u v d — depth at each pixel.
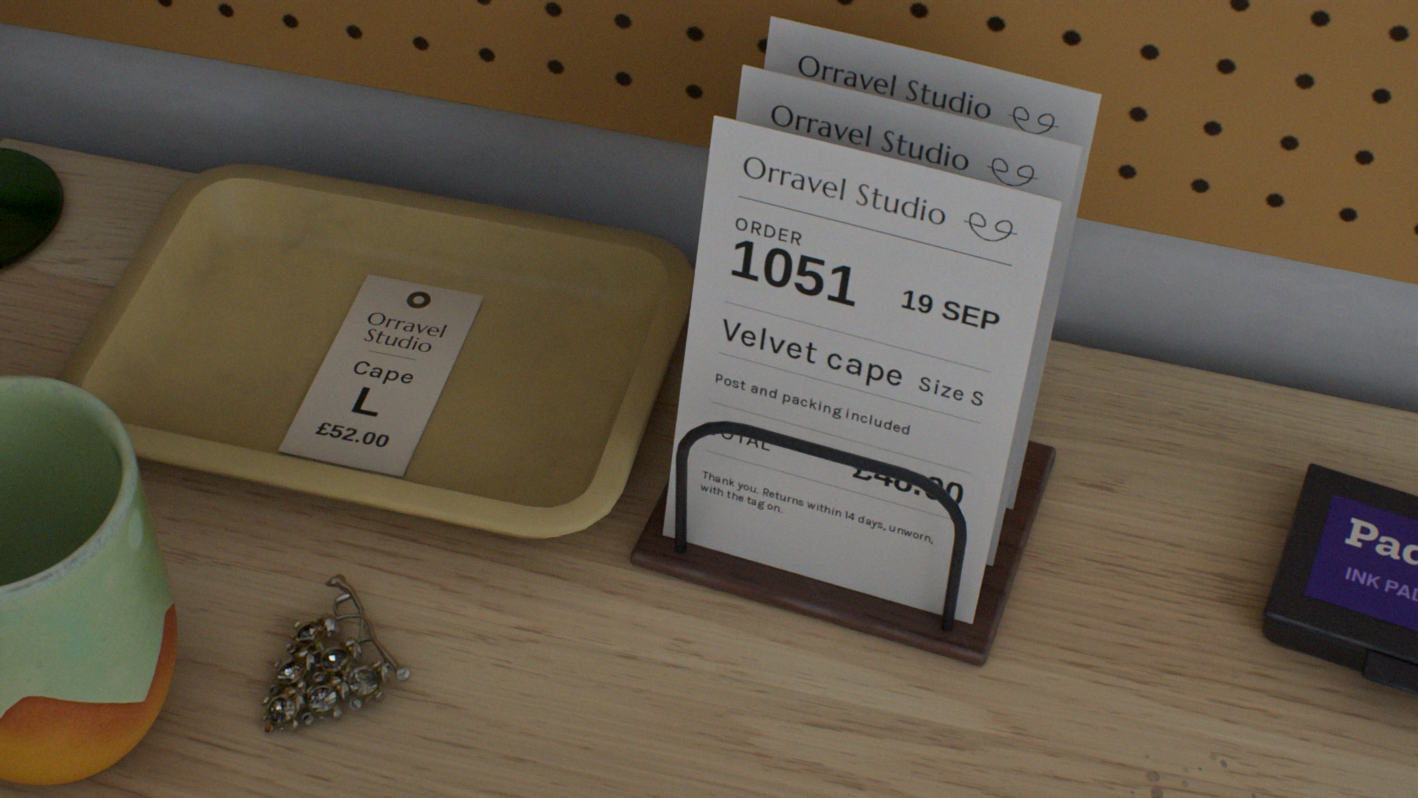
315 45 0.788
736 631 0.705
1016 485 0.728
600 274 0.799
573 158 0.820
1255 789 0.664
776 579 0.712
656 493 0.744
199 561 0.721
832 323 0.668
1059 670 0.695
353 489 0.711
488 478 0.743
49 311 0.801
